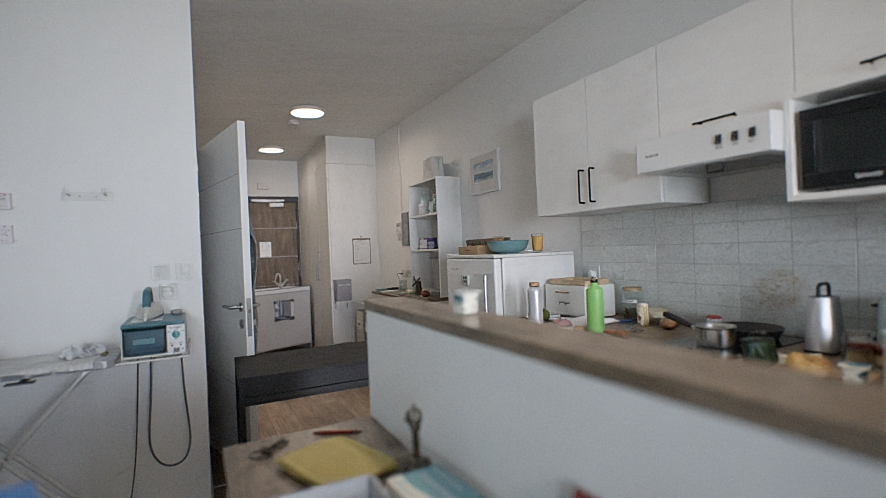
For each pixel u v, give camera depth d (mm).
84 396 2209
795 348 1648
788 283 1848
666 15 2275
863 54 1361
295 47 3179
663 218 2325
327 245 5702
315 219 6200
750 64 1634
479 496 821
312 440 1273
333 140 5657
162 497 2346
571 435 673
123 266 2287
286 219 7044
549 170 2567
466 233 4014
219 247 2923
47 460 2143
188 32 2431
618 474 600
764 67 1595
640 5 2402
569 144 2424
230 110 4496
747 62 1642
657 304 2375
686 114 1850
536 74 3134
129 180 2304
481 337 872
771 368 540
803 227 1795
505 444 820
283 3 2613
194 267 2427
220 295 2944
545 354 713
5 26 2099
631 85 2073
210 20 2767
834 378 493
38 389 2132
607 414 612
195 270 2429
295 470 1057
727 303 2062
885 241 1584
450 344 984
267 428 3558
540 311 2341
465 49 3327
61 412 2168
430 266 4577
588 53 2723
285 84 3866
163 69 2377
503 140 3490
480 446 894
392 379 1286
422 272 4536
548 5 2759
